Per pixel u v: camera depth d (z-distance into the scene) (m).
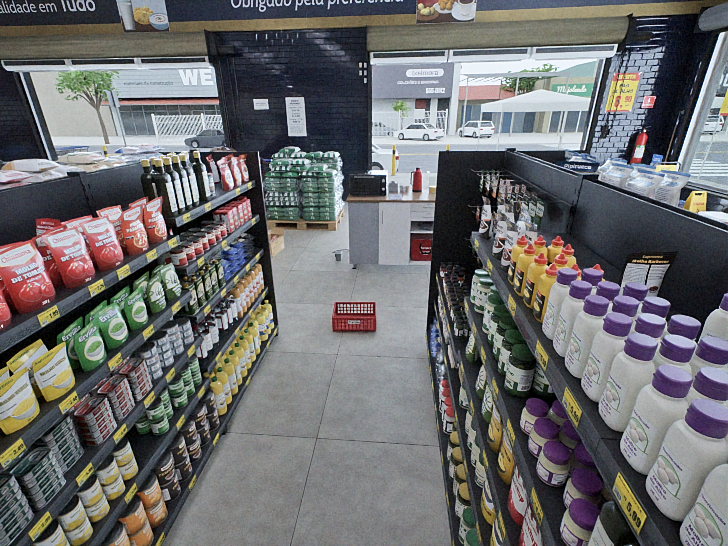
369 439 2.285
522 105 11.113
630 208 1.194
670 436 0.480
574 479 0.803
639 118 7.131
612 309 0.709
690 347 0.557
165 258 1.903
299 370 2.900
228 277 2.448
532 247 1.031
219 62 7.413
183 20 7.144
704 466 0.444
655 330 0.622
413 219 4.362
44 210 1.562
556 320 0.845
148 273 1.756
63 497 1.220
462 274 2.660
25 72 7.989
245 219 2.671
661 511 0.496
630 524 0.524
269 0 6.885
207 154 2.744
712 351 0.560
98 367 1.360
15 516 1.089
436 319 2.841
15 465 1.152
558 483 0.868
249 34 7.173
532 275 0.976
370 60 7.098
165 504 1.791
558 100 11.248
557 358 0.804
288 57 7.268
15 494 1.087
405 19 6.802
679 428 0.466
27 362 1.195
